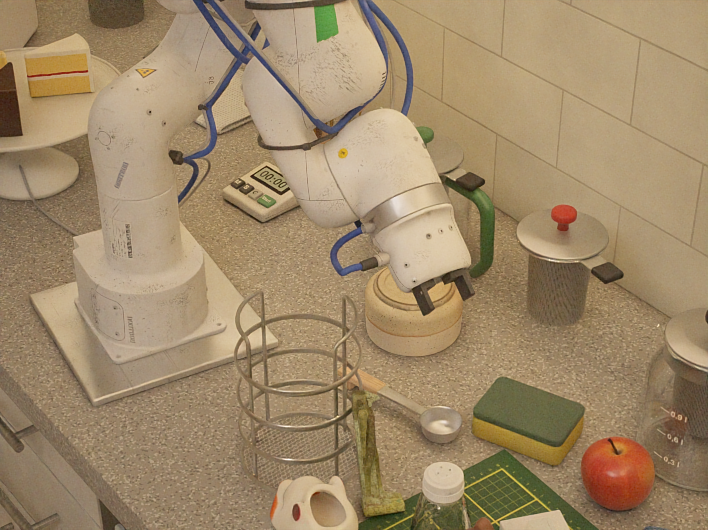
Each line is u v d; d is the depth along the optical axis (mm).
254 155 1863
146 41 2136
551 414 1396
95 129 1397
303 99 1217
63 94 1774
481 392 1473
